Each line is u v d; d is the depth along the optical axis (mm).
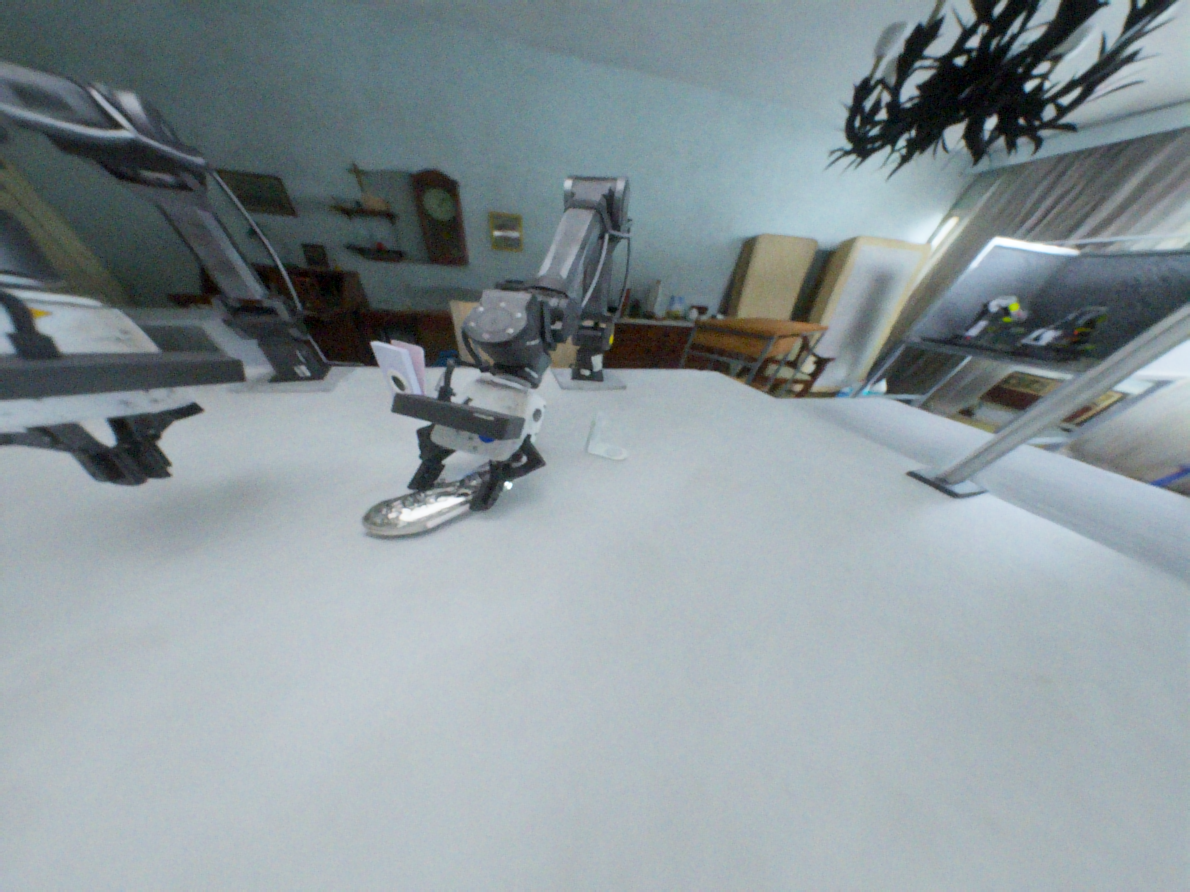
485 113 2028
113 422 228
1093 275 2087
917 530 326
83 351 197
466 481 310
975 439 1336
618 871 123
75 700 157
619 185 383
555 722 163
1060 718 182
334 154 2036
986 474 1046
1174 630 241
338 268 2338
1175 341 261
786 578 258
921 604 245
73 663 171
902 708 181
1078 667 209
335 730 154
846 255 2703
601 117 2137
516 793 140
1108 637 231
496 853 125
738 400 676
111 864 116
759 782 149
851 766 156
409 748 150
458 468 366
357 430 430
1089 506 915
